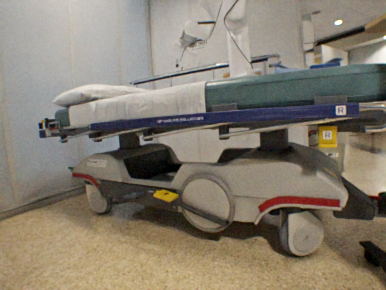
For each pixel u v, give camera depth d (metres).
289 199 0.811
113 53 2.298
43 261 0.938
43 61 1.675
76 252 1.010
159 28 2.728
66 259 0.952
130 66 2.517
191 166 1.049
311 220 0.838
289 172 0.830
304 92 0.732
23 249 1.043
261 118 0.747
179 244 1.060
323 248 0.908
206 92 0.915
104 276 0.834
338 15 5.865
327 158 1.161
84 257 0.968
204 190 0.984
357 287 0.678
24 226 1.309
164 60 2.750
